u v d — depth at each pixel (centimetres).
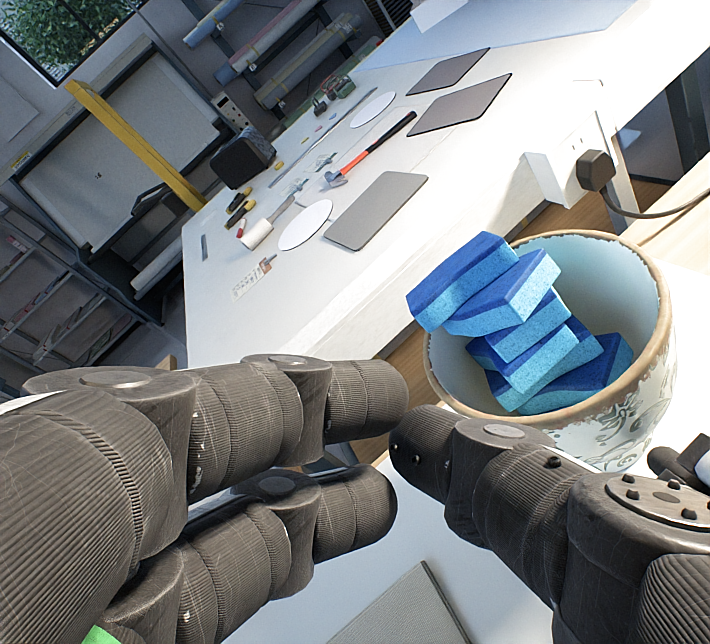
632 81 54.6
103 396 5.4
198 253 177.0
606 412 28.8
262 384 8.3
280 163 185.6
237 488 10.0
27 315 424.0
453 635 40.9
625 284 37.6
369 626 45.6
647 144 185.8
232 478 7.5
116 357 456.9
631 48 53.2
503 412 44.8
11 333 469.4
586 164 49.9
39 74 393.2
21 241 438.1
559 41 102.3
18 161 360.0
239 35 433.0
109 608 5.9
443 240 54.3
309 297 95.0
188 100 398.4
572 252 40.1
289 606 54.1
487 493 9.1
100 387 6.0
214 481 7.0
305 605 52.9
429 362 39.2
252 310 108.7
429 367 38.7
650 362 27.8
